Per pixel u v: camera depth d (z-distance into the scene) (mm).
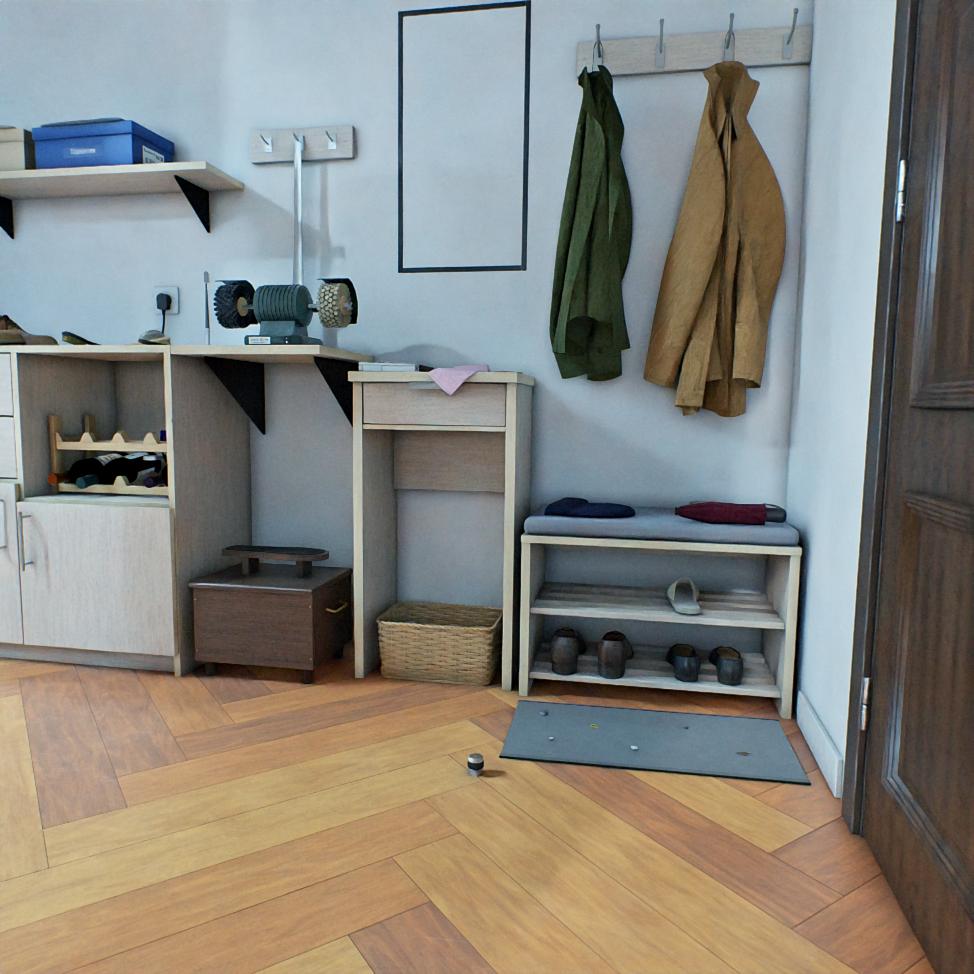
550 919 1092
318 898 1131
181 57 2270
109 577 2023
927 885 1021
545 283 2140
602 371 2052
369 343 2255
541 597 2024
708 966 1004
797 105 1971
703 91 2010
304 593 1941
